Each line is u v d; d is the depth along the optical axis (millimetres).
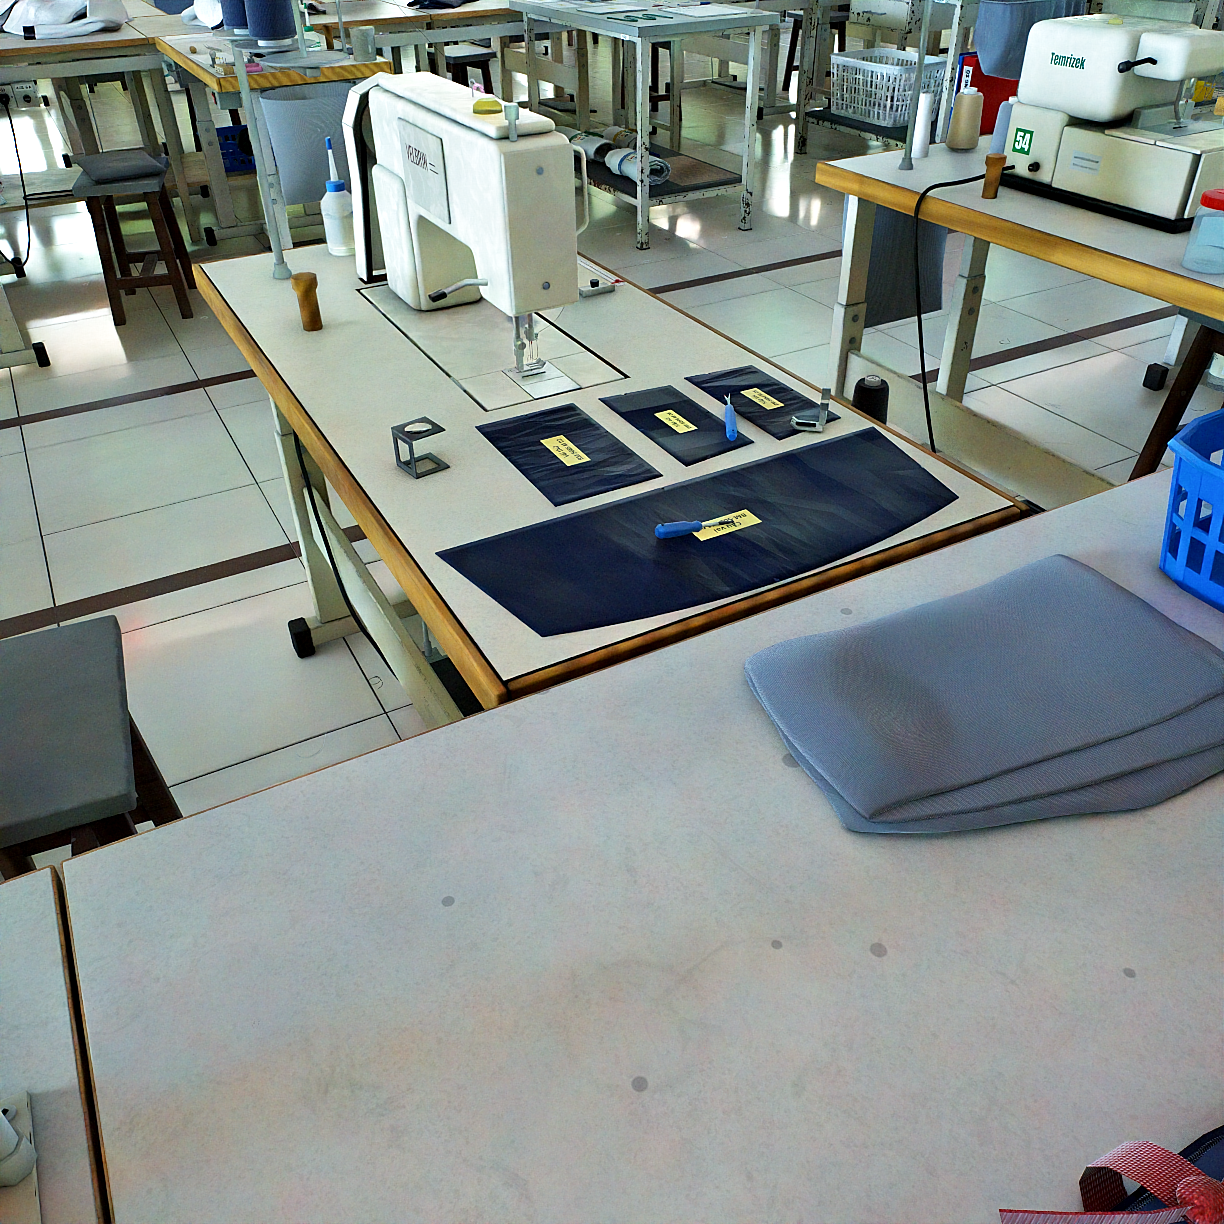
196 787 1755
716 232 4286
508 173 1070
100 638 1345
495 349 1324
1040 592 843
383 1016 560
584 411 1170
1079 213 1762
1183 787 678
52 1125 515
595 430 1125
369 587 1588
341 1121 514
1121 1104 513
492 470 1061
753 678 766
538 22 4513
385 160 1379
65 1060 543
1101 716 725
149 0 6871
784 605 861
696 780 699
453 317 1420
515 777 704
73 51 3815
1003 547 924
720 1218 474
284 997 571
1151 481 1015
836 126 5084
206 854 655
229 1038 551
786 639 822
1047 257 1678
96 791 1122
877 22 4661
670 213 4528
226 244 4287
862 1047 540
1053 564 878
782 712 731
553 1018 557
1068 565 874
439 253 1400
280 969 585
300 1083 530
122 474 2671
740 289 3716
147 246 4287
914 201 1894
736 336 3353
